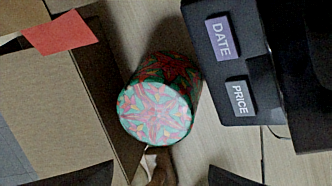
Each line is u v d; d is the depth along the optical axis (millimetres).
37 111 336
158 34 350
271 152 391
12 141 1731
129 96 310
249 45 244
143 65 333
